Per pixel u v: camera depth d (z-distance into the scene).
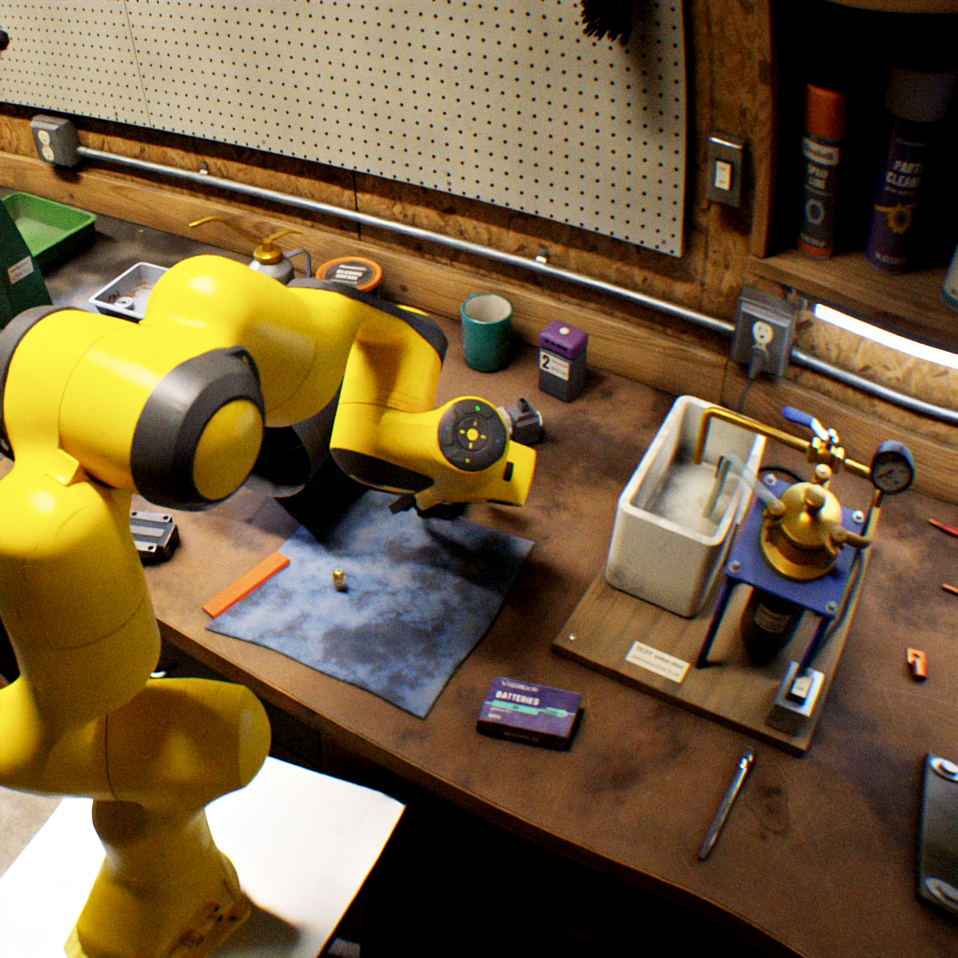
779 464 1.153
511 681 0.998
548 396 1.415
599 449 1.296
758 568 0.828
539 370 1.412
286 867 1.016
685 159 1.137
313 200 1.744
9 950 0.983
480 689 1.035
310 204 1.740
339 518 1.315
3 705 0.826
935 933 0.634
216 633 1.202
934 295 0.739
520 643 1.072
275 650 1.157
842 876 0.670
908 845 0.679
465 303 1.494
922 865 0.658
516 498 1.017
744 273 1.163
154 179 2.048
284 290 0.773
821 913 0.652
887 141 0.727
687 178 1.174
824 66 0.895
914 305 0.736
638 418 1.324
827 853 0.687
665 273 1.279
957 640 0.818
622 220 1.267
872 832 0.692
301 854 1.026
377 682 1.081
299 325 0.763
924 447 0.965
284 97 1.637
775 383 1.169
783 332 1.095
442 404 1.458
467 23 1.299
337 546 1.274
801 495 0.828
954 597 0.859
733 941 1.271
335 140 1.605
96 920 0.930
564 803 0.872
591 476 1.259
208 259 0.746
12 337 0.733
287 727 1.207
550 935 1.435
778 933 0.647
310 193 1.751
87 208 2.236
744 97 1.032
